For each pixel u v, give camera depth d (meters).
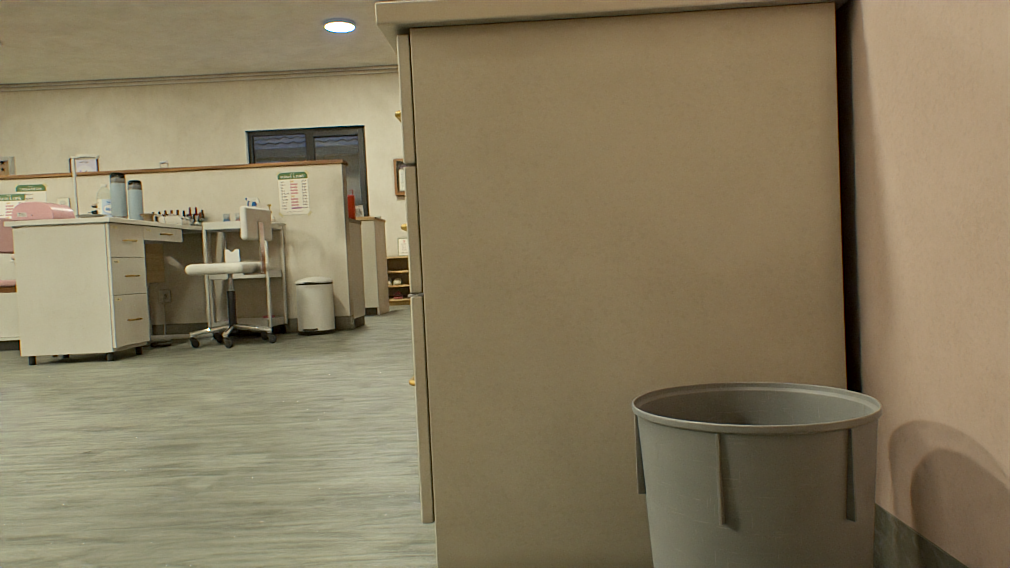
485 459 1.024
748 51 0.996
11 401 2.899
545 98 1.006
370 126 9.061
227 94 9.102
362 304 5.959
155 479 1.664
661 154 1.004
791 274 1.003
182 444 1.998
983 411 0.743
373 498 1.444
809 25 0.992
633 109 1.003
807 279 1.003
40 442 2.120
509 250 1.014
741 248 1.004
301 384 2.955
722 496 0.705
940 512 0.831
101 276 4.134
